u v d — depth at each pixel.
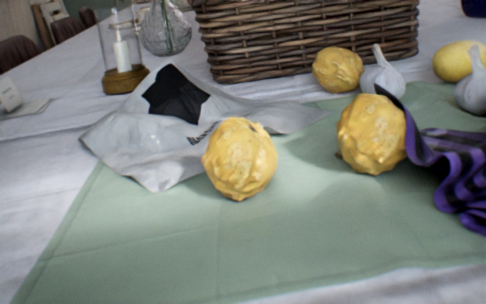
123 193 0.539
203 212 0.471
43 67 1.456
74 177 0.608
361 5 0.893
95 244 0.449
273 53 0.905
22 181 0.624
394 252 0.367
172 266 0.398
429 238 0.385
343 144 0.478
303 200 0.461
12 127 0.868
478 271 0.347
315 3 0.893
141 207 0.501
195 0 0.897
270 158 0.451
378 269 0.356
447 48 0.734
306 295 0.344
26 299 0.391
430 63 0.863
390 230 0.393
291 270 0.370
